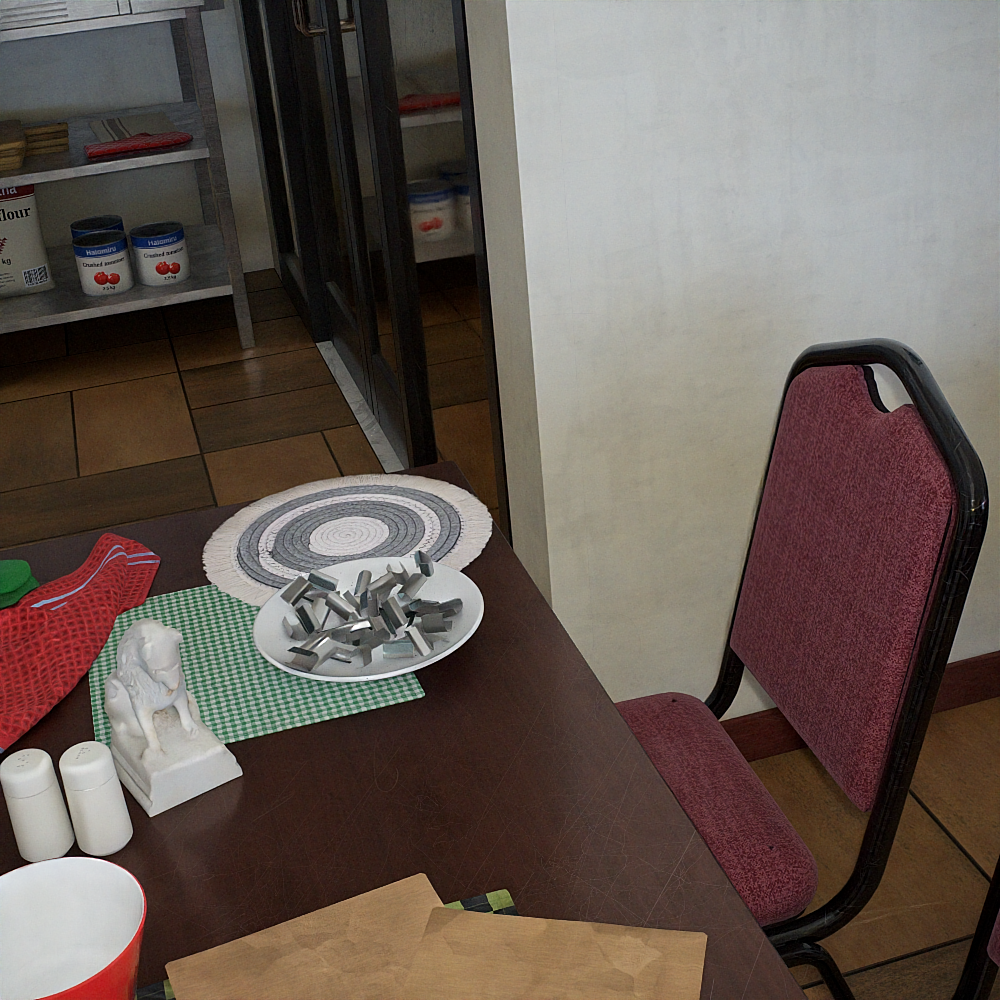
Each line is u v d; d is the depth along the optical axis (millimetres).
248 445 3712
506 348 2134
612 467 2110
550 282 1962
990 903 1312
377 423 3764
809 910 2091
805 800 2307
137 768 1211
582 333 2007
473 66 1996
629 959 1016
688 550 2208
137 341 4470
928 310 2154
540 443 2060
